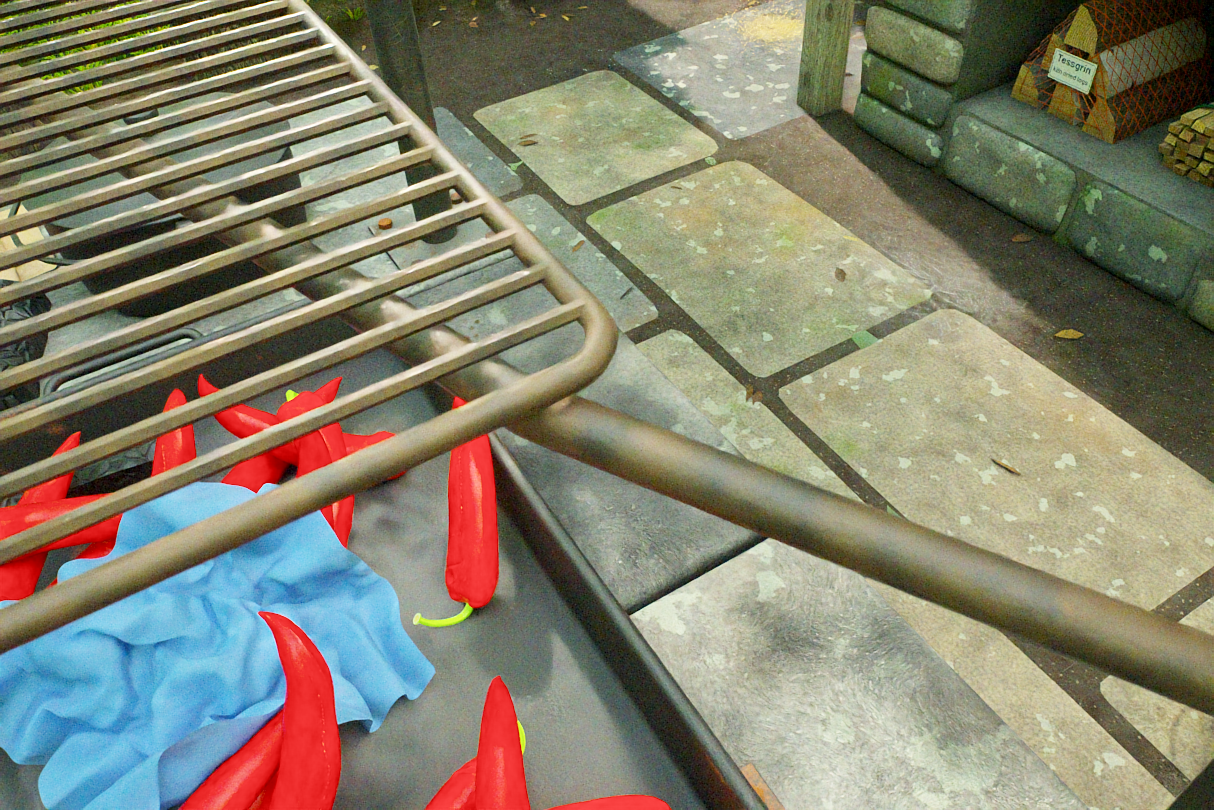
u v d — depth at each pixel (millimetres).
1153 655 213
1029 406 1456
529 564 688
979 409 1458
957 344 1567
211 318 937
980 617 229
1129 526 1284
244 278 936
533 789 569
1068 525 1292
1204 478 1336
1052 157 1687
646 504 734
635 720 596
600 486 750
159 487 240
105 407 782
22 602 216
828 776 573
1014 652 1161
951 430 1430
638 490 744
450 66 2447
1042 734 1085
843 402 1487
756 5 2605
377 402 260
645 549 703
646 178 1997
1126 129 1697
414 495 742
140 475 737
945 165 1902
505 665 630
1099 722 1092
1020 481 1352
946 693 607
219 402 261
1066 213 1709
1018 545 1274
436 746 592
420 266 300
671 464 254
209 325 929
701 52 2413
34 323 291
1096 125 1707
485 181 2027
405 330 280
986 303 1639
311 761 504
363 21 2697
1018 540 1279
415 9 2739
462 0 2759
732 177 1978
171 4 484
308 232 321
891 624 645
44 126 386
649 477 257
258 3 2368
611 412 267
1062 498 1325
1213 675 209
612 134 2139
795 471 1391
